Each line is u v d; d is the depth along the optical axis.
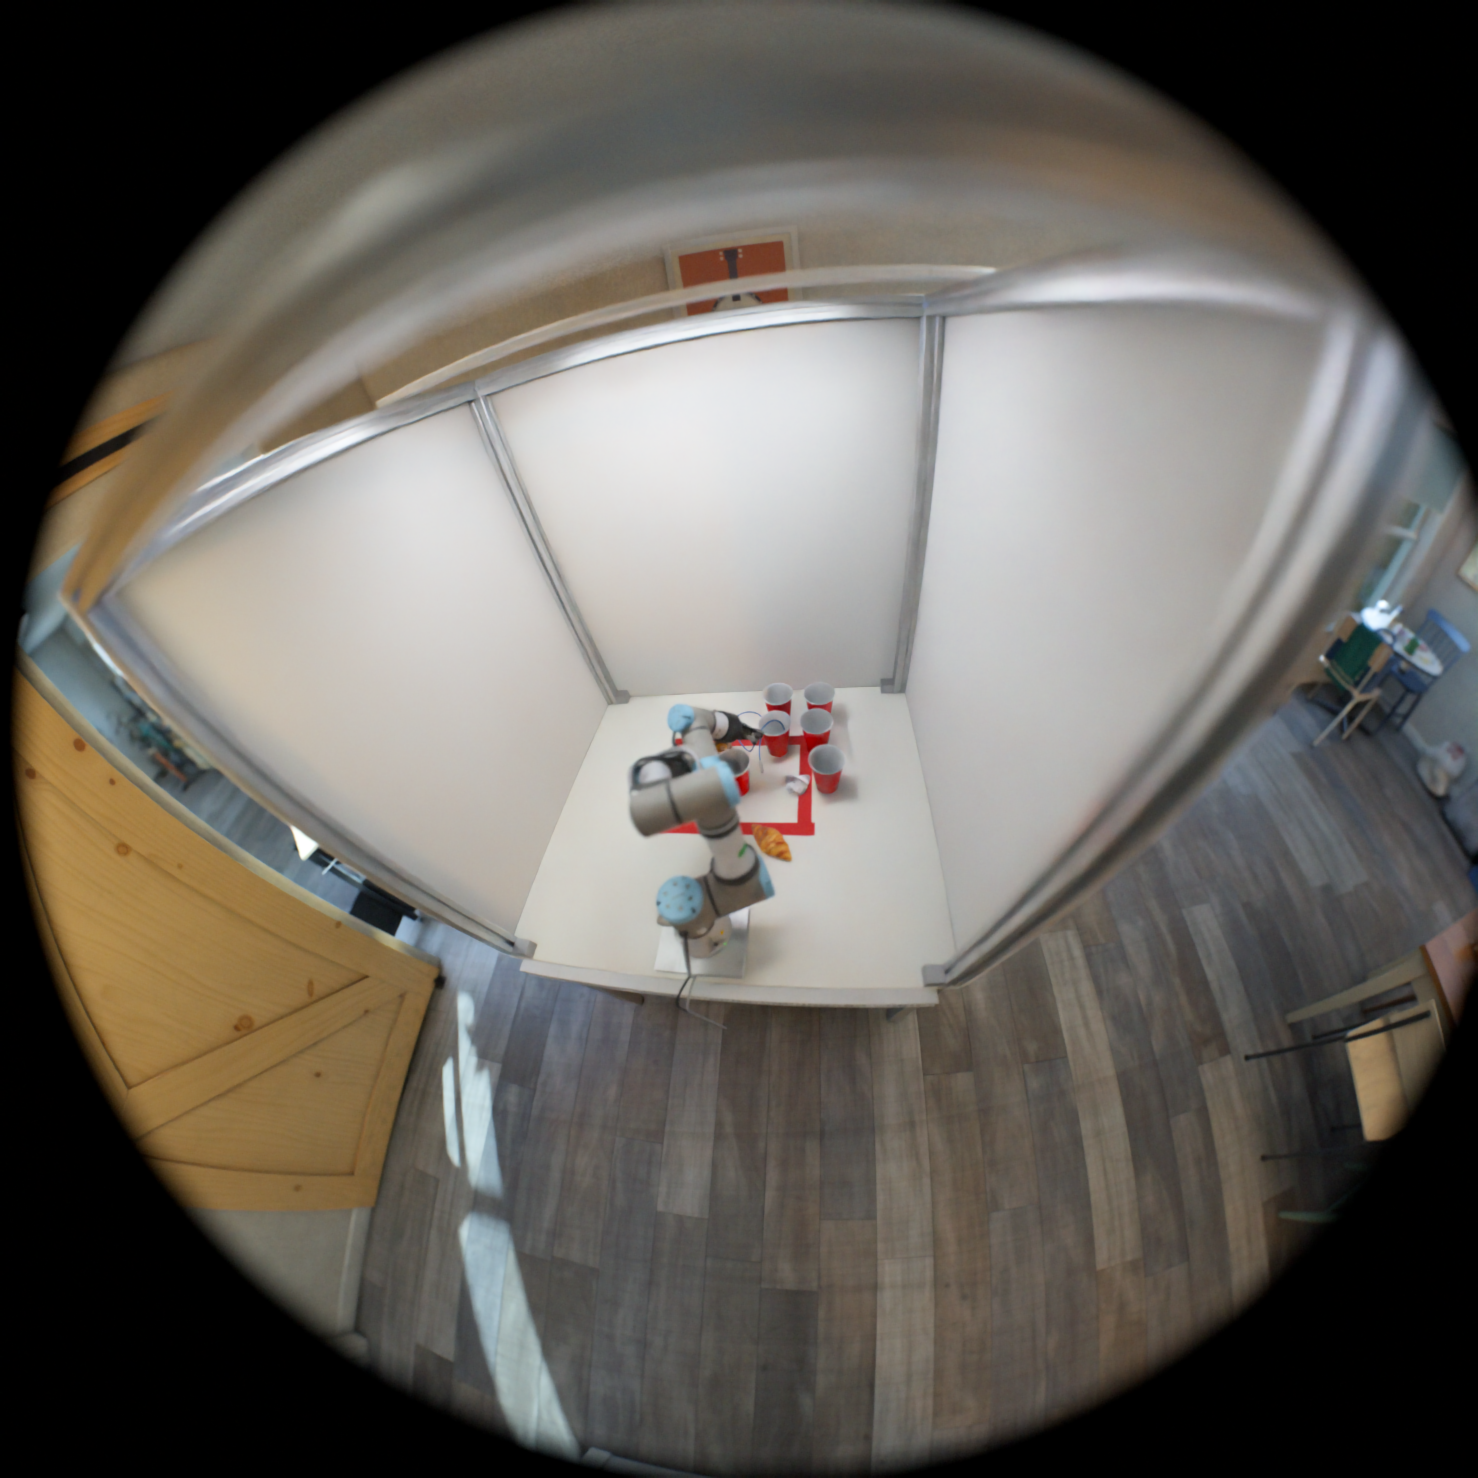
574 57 0.280
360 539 0.560
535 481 0.935
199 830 0.754
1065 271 0.233
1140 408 0.243
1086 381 0.300
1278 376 0.121
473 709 0.853
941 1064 1.239
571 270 1.038
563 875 1.030
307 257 0.063
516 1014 1.486
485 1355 0.576
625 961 0.868
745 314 0.645
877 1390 0.538
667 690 1.455
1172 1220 0.685
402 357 1.168
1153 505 0.257
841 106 0.055
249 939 0.837
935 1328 0.660
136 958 0.480
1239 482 0.173
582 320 0.478
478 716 0.868
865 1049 1.313
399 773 0.660
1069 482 0.368
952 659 0.831
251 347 0.080
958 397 0.634
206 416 0.097
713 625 1.241
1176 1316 0.446
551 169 0.066
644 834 0.635
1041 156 0.053
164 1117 0.382
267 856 2.152
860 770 1.151
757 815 1.092
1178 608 0.249
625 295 1.118
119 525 0.122
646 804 0.630
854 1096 1.213
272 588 0.420
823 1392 0.552
